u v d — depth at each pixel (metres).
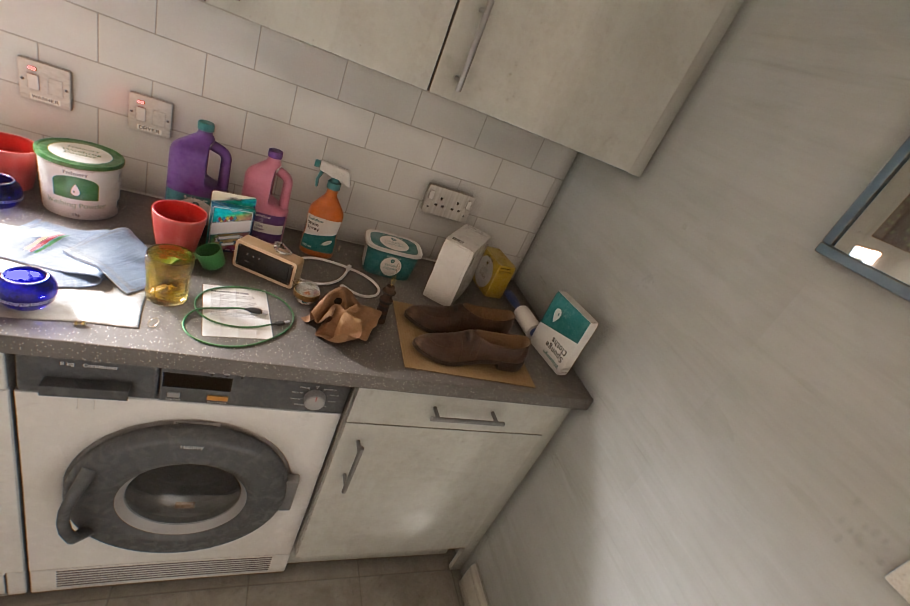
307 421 1.081
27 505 1.001
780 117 0.894
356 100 1.207
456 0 0.861
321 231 1.235
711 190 1.005
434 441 1.201
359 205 1.374
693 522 0.911
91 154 1.003
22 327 0.732
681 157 1.094
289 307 1.035
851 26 0.810
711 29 1.027
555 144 1.429
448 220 1.482
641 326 1.117
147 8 0.993
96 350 0.763
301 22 0.817
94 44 1.004
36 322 0.749
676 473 0.963
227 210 1.068
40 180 0.971
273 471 1.086
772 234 0.869
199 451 0.984
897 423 0.663
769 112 0.915
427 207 1.409
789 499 0.768
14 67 0.993
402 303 1.242
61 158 0.943
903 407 0.660
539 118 1.037
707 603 0.859
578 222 1.407
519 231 1.578
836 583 0.695
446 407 1.137
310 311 1.059
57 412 0.889
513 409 1.212
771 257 0.863
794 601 0.738
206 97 1.113
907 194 0.688
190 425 0.979
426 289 1.316
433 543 1.503
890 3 0.765
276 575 1.420
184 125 1.134
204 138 1.030
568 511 1.229
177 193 1.063
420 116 1.274
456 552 1.714
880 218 0.713
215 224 1.075
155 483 1.289
